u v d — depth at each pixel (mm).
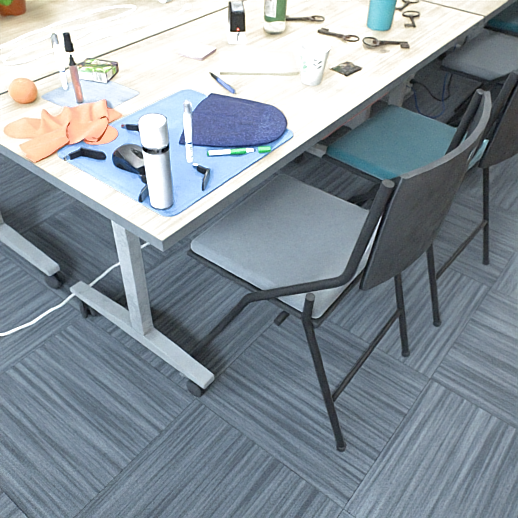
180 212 1007
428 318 1825
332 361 1684
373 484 1404
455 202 2305
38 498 1351
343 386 1410
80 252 2005
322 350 1713
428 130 1806
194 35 1629
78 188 1054
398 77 1465
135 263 1389
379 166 1640
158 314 1800
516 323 1821
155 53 1525
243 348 1709
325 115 1296
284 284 1264
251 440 1483
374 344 1513
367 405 1574
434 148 1724
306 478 1410
